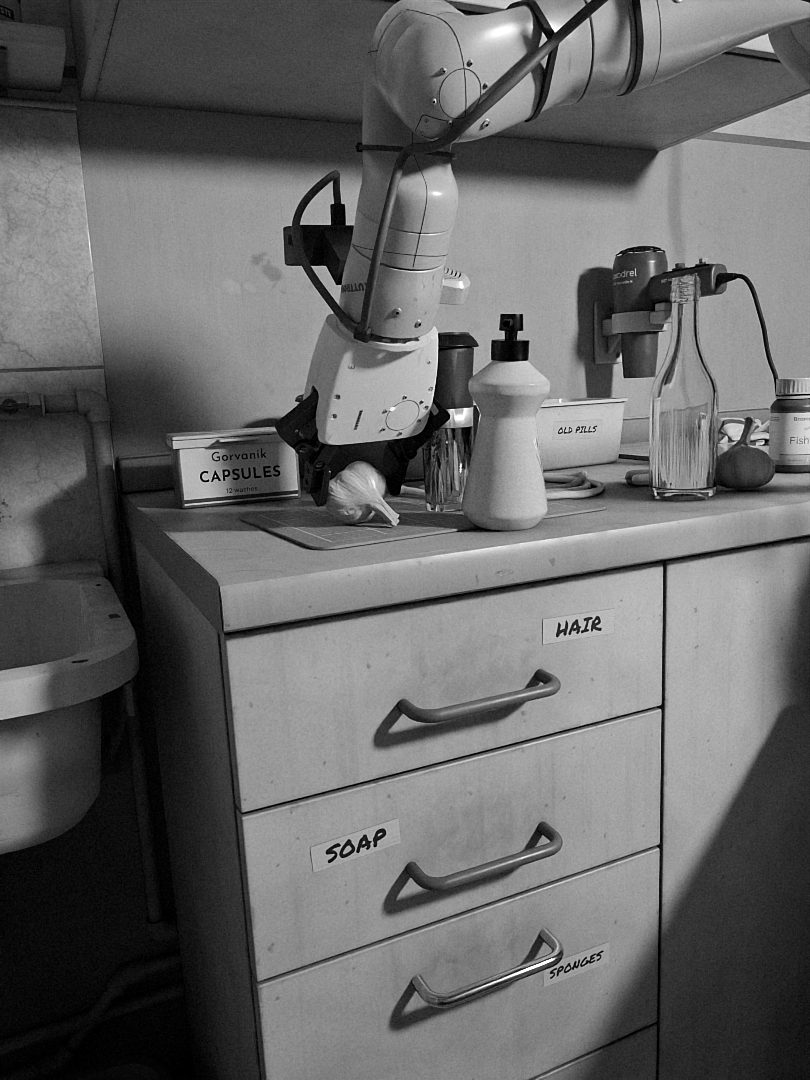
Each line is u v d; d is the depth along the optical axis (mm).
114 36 828
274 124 1105
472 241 1251
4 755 664
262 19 806
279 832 626
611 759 754
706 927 843
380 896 672
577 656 720
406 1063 709
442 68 480
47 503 1050
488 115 510
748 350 1514
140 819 1142
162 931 1173
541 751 719
